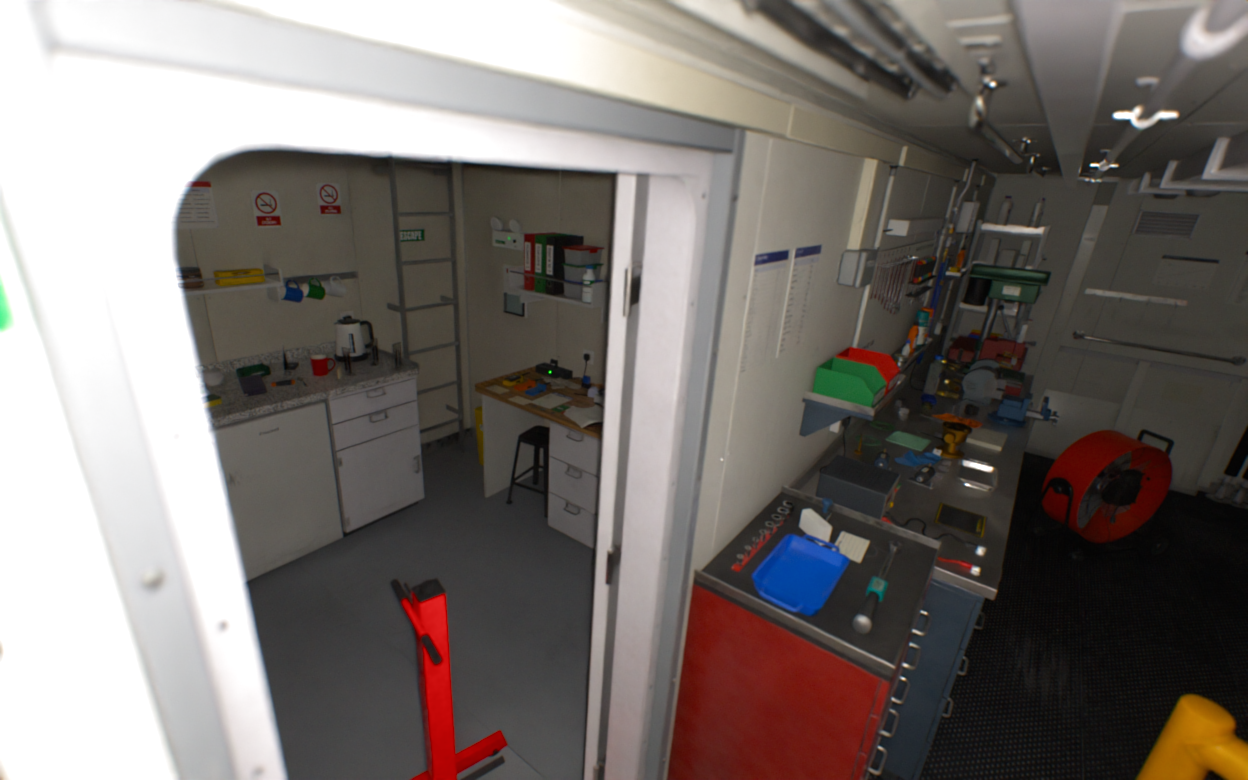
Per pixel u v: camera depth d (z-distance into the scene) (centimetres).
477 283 404.2
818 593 148.4
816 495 205.3
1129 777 213.6
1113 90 111.6
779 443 185.9
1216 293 407.0
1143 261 425.9
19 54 33.0
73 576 45.4
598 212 324.7
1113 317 444.2
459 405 415.0
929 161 234.6
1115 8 41.6
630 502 134.0
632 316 126.9
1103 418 460.3
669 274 111.8
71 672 47.0
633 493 132.7
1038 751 221.6
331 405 290.4
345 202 327.8
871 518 180.8
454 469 404.7
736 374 142.1
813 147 143.1
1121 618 296.5
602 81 72.0
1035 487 428.6
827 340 199.0
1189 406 430.7
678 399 119.3
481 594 286.5
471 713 223.3
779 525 175.9
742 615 145.5
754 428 163.1
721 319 116.4
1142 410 447.2
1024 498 411.6
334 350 344.3
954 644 178.5
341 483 306.7
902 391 333.4
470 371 434.6
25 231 35.0
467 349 428.3
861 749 134.4
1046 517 388.2
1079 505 347.5
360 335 328.5
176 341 46.1
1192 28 52.1
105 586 47.3
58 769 48.1
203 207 274.4
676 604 140.0
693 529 134.2
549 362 380.0
